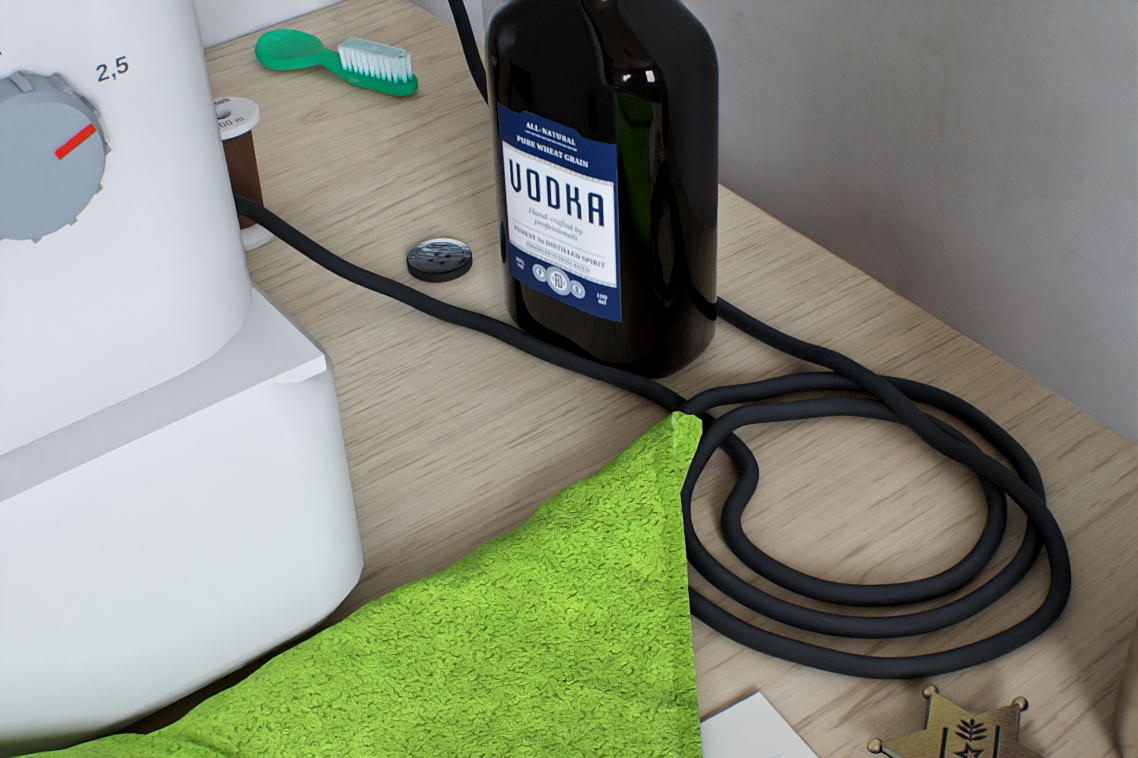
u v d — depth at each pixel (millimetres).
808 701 362
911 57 512
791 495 417
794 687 365
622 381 451
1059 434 430
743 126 602
